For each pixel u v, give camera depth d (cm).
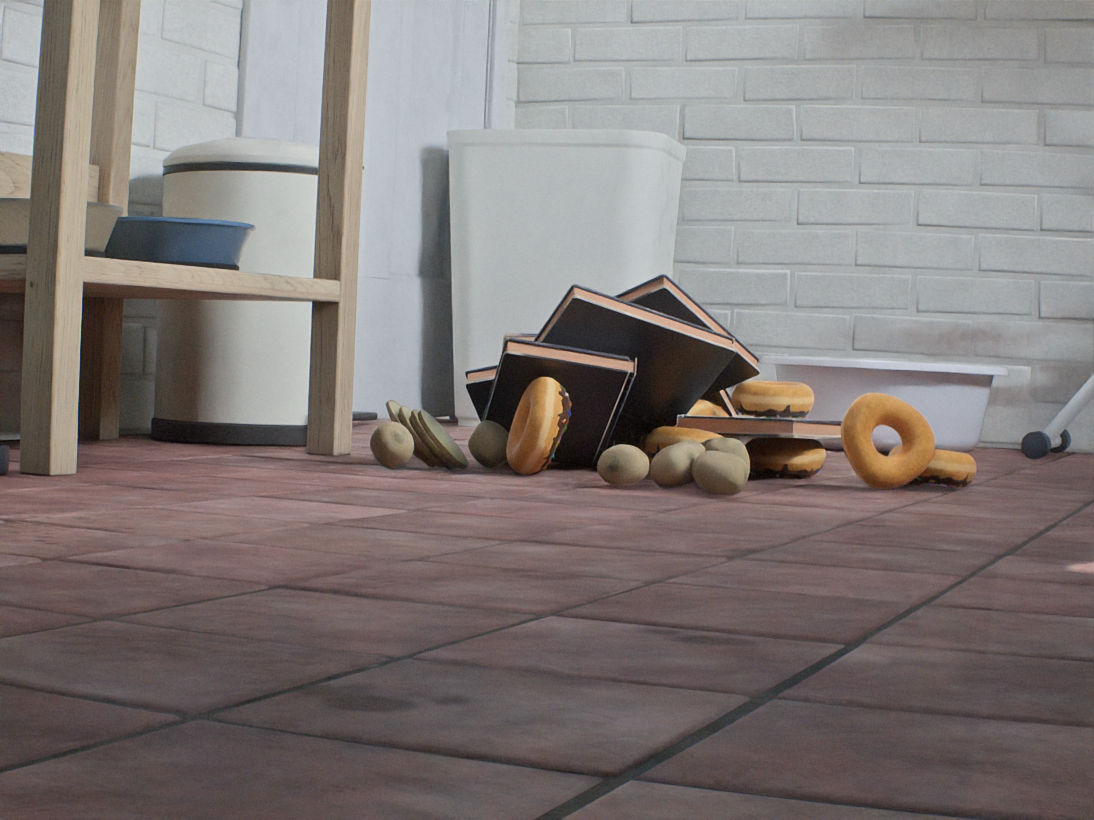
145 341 241.2
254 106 259.6
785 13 327.2
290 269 225.1
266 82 265.0
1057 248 309.7
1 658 69.2
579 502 159.5
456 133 307.1
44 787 49.5
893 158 320.4
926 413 270.3
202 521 127.9
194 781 51.6
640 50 338.2
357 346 296.5
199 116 249.2
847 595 101.3
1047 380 311.2
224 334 223.6
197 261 198.3
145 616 82.9
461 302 309.6
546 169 303.1
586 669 74.4
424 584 98.9
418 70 311.0
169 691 65.0
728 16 331.3
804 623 89.5
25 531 115.7
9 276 162.8
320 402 210.7
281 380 225.5
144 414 241.9
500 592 97.1
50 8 160.2
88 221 176.0
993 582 109.8
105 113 221.7
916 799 52.9
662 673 74.2
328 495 154.7
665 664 76.5
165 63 240.7
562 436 201.9
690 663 77.0
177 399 226.3
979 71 314.0
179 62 243.8
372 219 298.5
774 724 64.1
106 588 90.9
